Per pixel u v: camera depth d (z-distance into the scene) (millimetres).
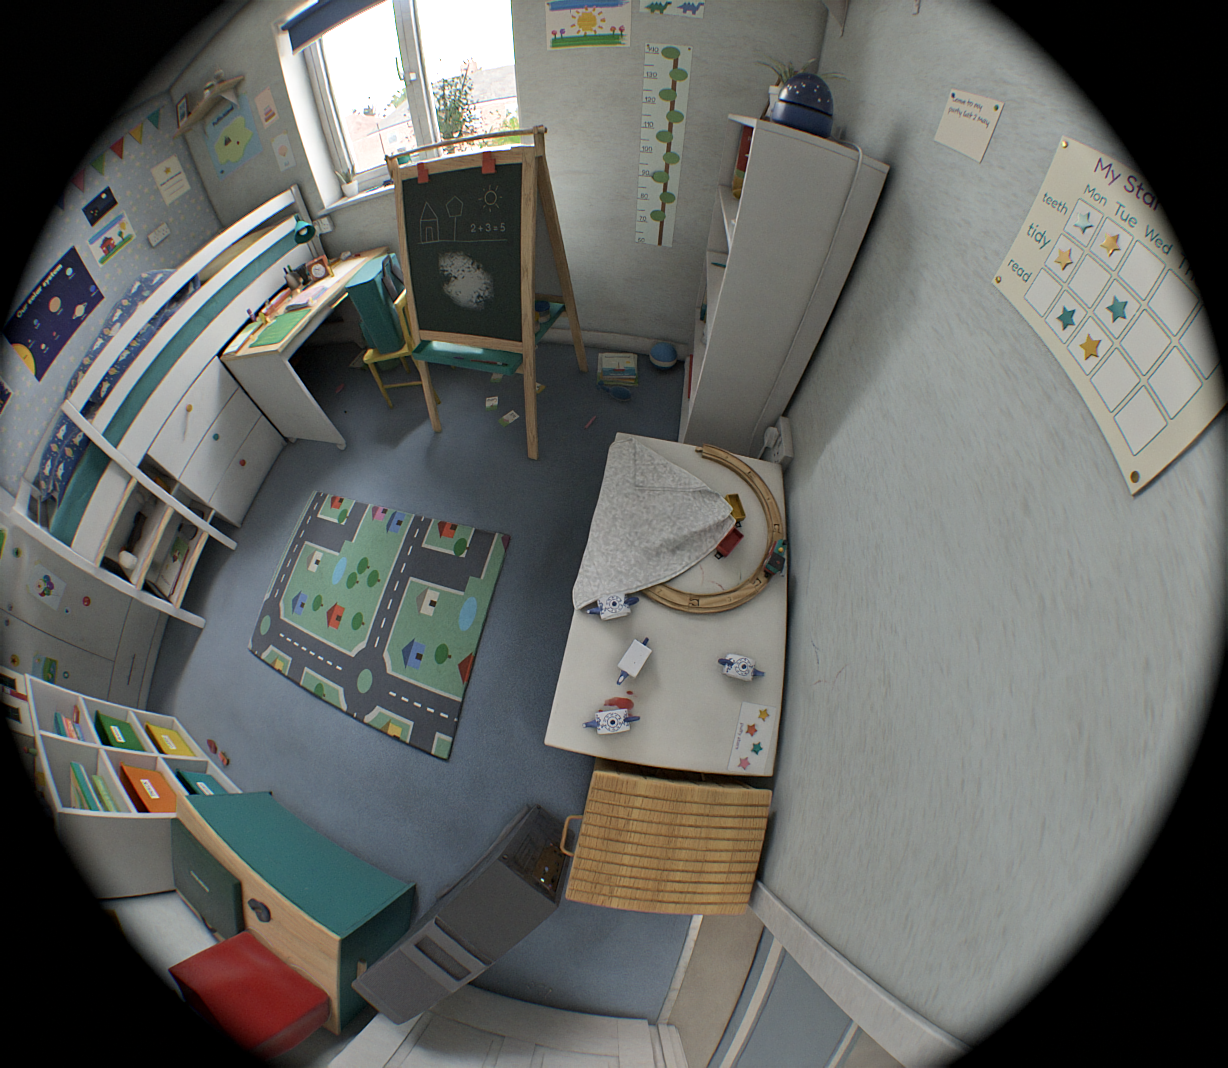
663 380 1716
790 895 365
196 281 703
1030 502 198
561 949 646
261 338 994
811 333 725
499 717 1024
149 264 640
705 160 926
